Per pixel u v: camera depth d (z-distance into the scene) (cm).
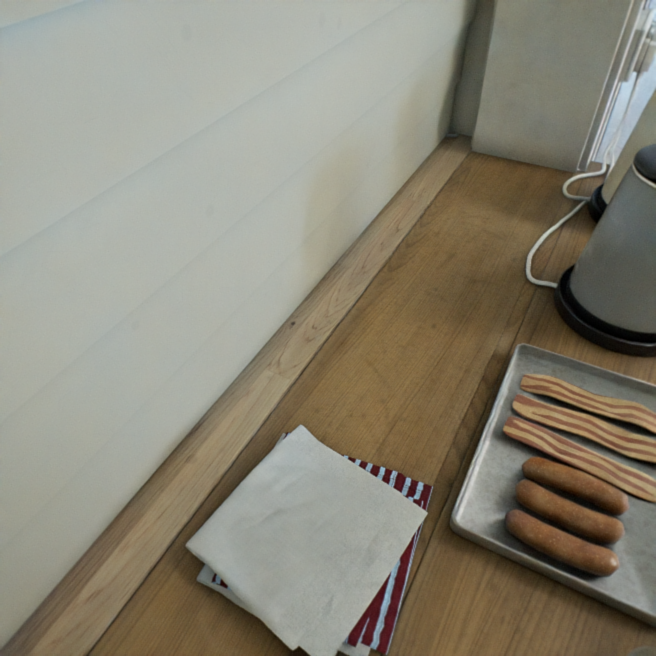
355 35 61.3
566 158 100.5
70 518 48.2
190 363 56.9
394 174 93.1
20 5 26.8
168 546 52.6
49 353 37.8
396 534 51.7
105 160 35.5
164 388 54.3
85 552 52.3
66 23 30.1
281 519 52.6
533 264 82.4
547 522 52.9
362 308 76.0
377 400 64.3
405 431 61.1
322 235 75.4
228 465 58.8
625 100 177.7
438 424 61.6
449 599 48.3
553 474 54.0
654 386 62.2
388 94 77.3
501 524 52.9
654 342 68.1
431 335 71.8
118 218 39.3
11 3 26.4
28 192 31.4
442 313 74.8
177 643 46.2
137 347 47.2
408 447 59.6
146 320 47.1
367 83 68.1
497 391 65.0
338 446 59.9
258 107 49.7
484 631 46.4
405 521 52.8
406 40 74.4
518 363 67.7
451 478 56.9
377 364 68.4
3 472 38.8
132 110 36.1
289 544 50.9
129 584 50.0
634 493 54.3
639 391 63.6
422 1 74.8
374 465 57.5
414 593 48.8
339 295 78.3
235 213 52.1
